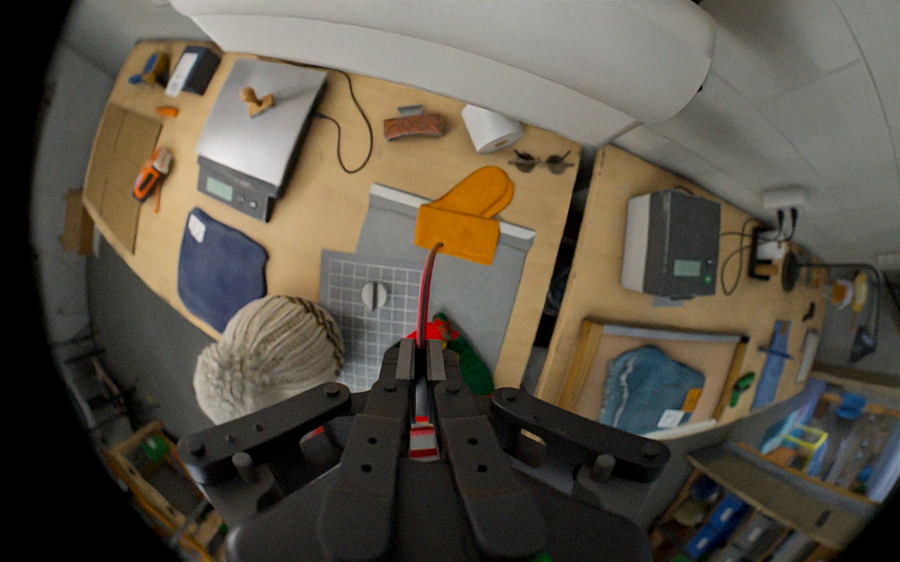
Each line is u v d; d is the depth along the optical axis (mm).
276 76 422
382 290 460
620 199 599
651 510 1446
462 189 521
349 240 472
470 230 511
